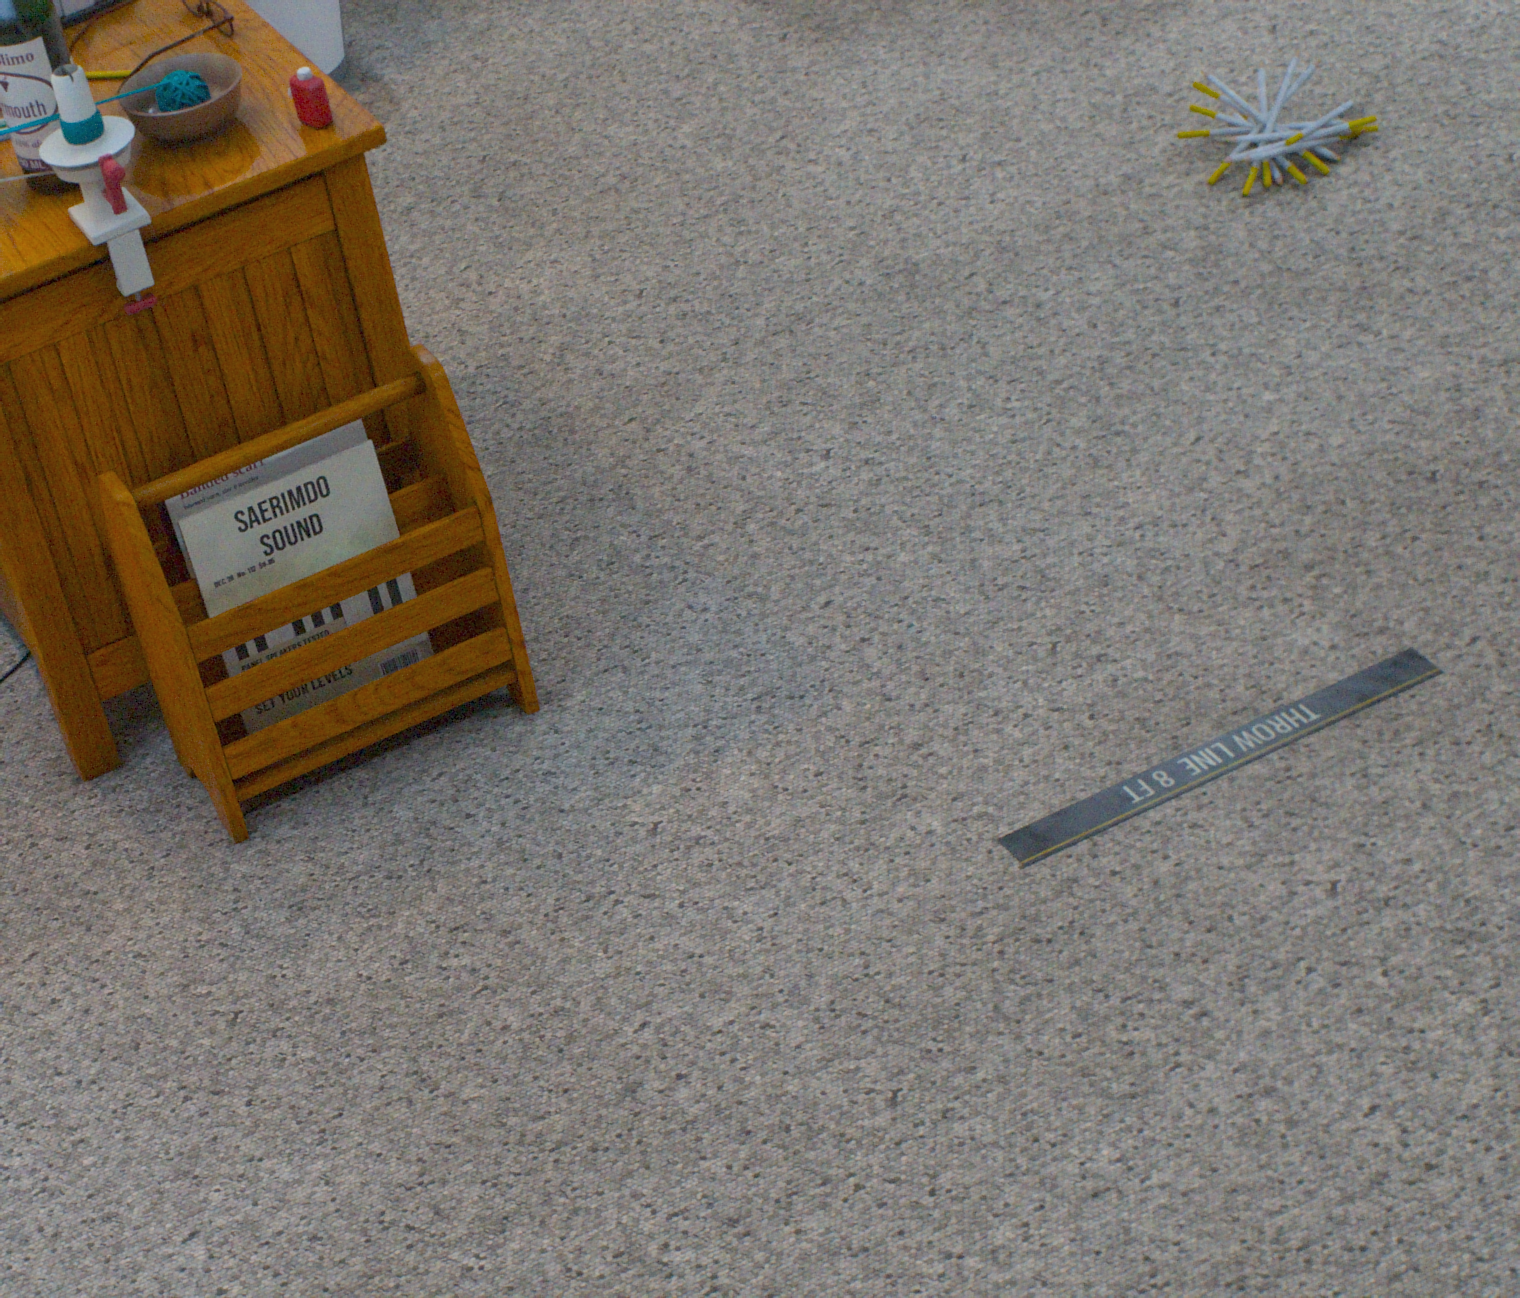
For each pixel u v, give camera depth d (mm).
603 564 3580
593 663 3446
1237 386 3581
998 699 3258
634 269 4046
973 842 3104
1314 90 4026
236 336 3272
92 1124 3065
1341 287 3685
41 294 3164
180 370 3267
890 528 3517
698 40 4476
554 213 4195
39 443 3248
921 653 3341
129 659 3421
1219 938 2935
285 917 3236
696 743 3307
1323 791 3054
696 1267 2768
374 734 3342
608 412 3811
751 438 3706
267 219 3217
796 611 3440
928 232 3965
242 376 3298
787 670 3366
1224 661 3229
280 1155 2979
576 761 3326
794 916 3078
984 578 3414
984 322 3786
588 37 4553
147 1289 2885
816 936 3050
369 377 3362
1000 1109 2832
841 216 4037
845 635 3391
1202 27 4206
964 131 4132
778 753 3267
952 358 3743
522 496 3715
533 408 3852
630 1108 2929
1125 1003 2898
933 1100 2857
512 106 4444
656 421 3774
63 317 3186
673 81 4400
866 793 3191
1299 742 3113
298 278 3265
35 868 3382
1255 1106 2772
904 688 3303
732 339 3874
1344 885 2953
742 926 3082
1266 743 3120
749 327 3887
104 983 3217
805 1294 2719
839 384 3752
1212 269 3769
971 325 3787
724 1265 2763
